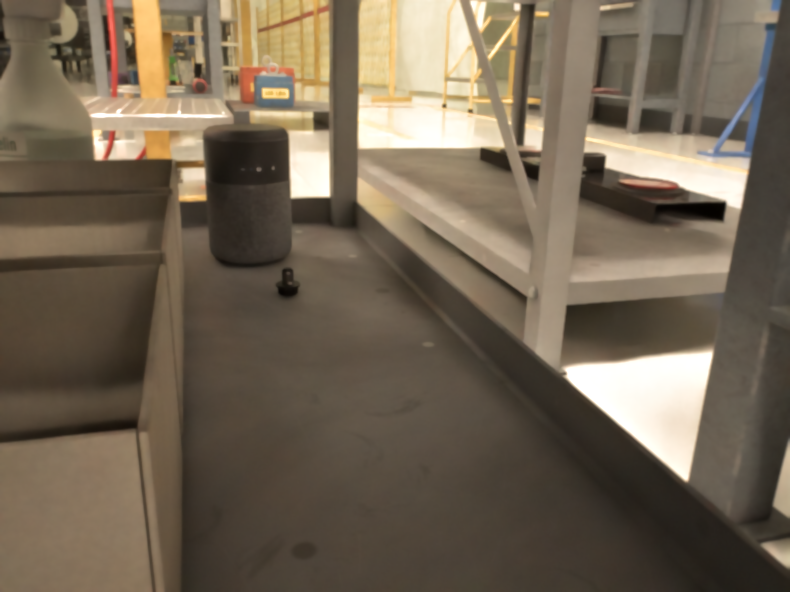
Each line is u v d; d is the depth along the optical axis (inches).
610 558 10.85
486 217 45.21
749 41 142.98
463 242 41.19
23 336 11.56
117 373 12.21
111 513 6.77
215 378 16.53
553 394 14.65
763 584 9.31
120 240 17.90
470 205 48.88
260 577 10.25
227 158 23.97
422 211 48.29
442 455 13.56
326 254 27.30
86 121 24.98
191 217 30.99
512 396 16.06
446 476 12.88
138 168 23.70
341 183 31.42
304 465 13.10
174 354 13.35
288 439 13.98
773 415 21.16
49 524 6.62
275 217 25.13
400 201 53.34
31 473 6.41
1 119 23.43
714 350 22.03
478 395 16.06
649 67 174.49
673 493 11.02
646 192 47.21
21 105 23.40
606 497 12.39
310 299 22.14
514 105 82.34
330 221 32.70
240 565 10.48
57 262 12.18
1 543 6.55
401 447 13.80
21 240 17.23
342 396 15.83
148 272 11.80
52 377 11.91
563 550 11.00
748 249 20.38
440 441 14.06
